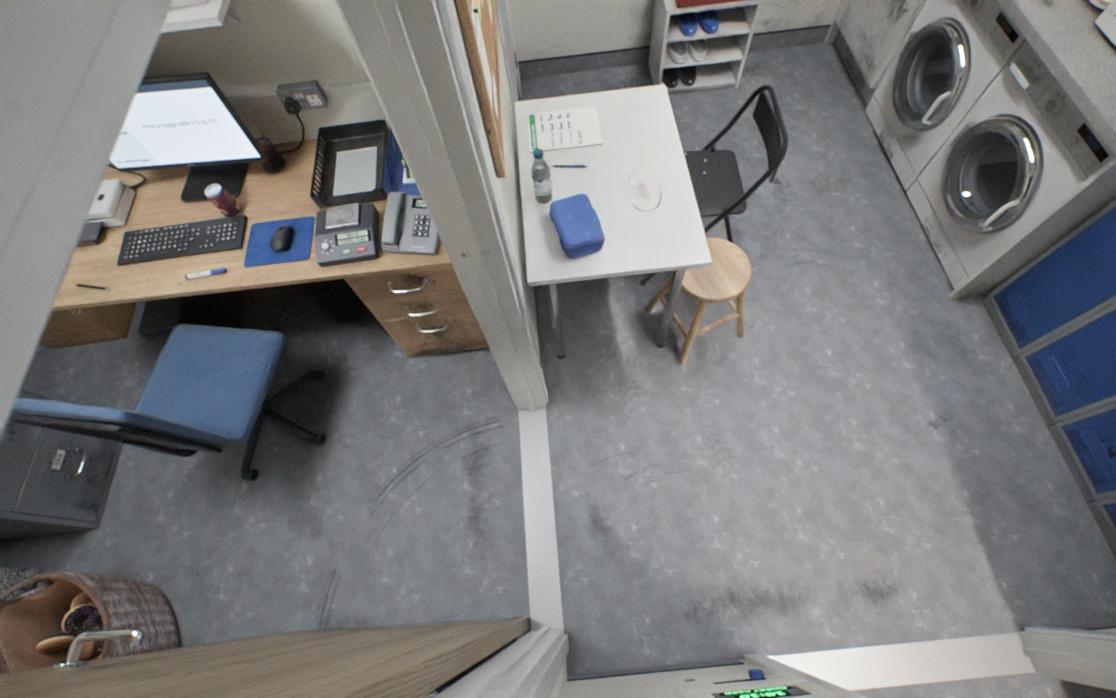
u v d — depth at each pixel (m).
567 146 1.876
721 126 2.887
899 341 2.266
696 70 2.963
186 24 1.288
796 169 2.720
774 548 1.939
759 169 2.736
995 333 2.254
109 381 2.428
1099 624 1.745
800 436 2.114
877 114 2.745
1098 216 1.776
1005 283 2.178
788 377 2.226
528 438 2.182
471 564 1.981
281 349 1.945
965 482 1.997
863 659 1.771
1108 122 1.559
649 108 1.945
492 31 1.415
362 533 2.056
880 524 1.952
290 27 1.605
